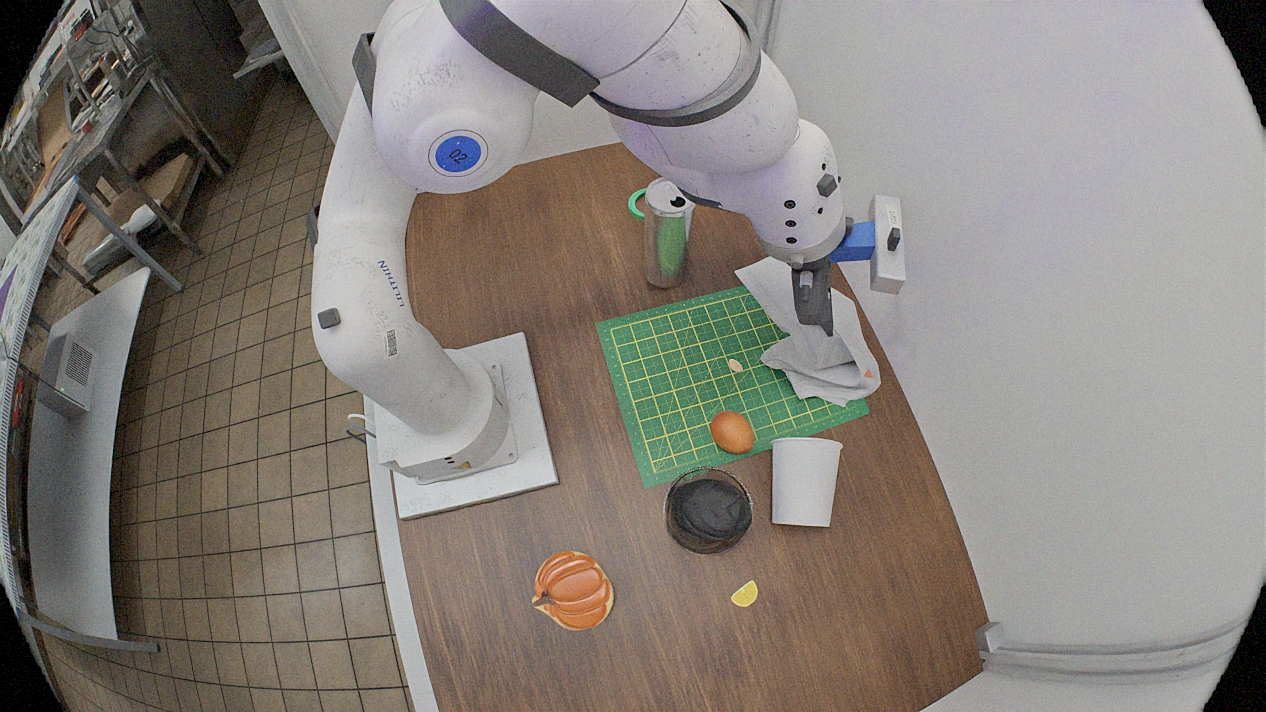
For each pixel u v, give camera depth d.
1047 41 0.230
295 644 1.104
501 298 0.648
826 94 0.554
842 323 0.600
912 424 0.564
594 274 0.661
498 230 0.698
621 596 0.489
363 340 0.302
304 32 0.419
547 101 0.662
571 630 0.473
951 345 0.470
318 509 1.293
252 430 1.398
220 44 1.763
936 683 0.424
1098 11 0.168
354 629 1.143
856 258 0.386
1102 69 0.193
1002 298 0.379
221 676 1.016
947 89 0.360
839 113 0.543
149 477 1.298
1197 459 0.179
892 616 0.466
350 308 0.299
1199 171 0.141
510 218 0.708
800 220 0.329
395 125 0.176
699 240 0.685
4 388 0.526
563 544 0.514
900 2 0.363
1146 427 0.233
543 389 0.592
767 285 0.646
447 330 0.628
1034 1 0.221
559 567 0.494
